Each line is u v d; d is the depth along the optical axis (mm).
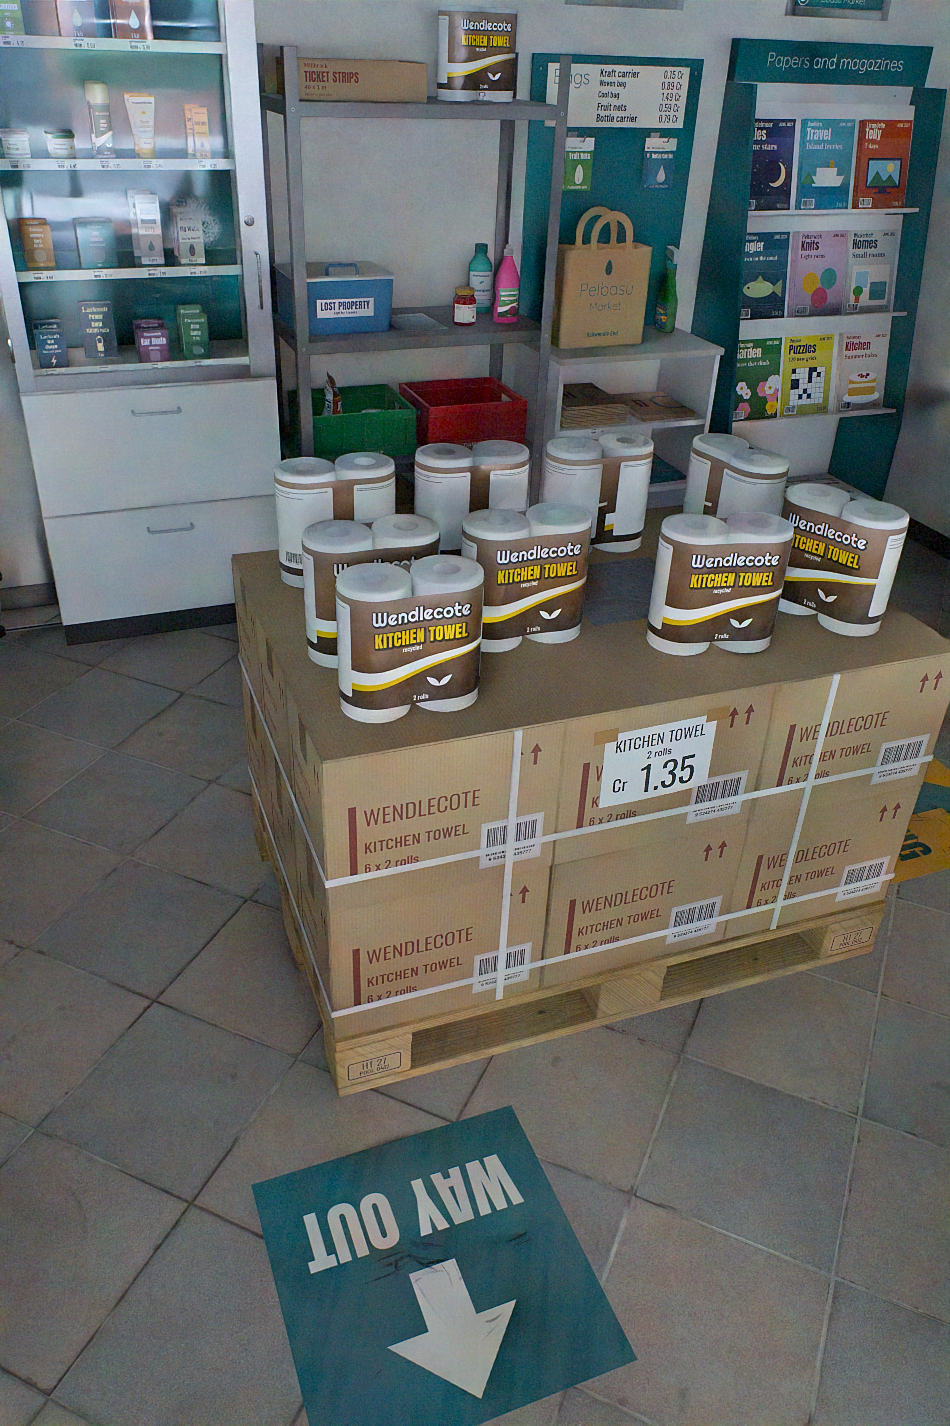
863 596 1933
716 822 1961
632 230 3404
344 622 1598
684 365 3808
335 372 3550
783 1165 1889
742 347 3812
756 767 1922
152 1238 1736
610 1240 1759
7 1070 2003
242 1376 1563
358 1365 1580
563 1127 1939
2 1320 1619
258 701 2157
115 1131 1900
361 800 1647
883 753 2022
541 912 1923
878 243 3887
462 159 3350
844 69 3596
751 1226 1789
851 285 3905
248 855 2547
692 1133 1938
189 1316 1633
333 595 1739
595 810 1836
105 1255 1709
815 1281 1713
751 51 3453
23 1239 1727
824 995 2232
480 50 2975
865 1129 1958
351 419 3288
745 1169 1880
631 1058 2076
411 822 1704
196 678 3227
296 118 2768
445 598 1597
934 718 2022
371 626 1581
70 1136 1889
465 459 2065
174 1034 2087
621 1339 1625
